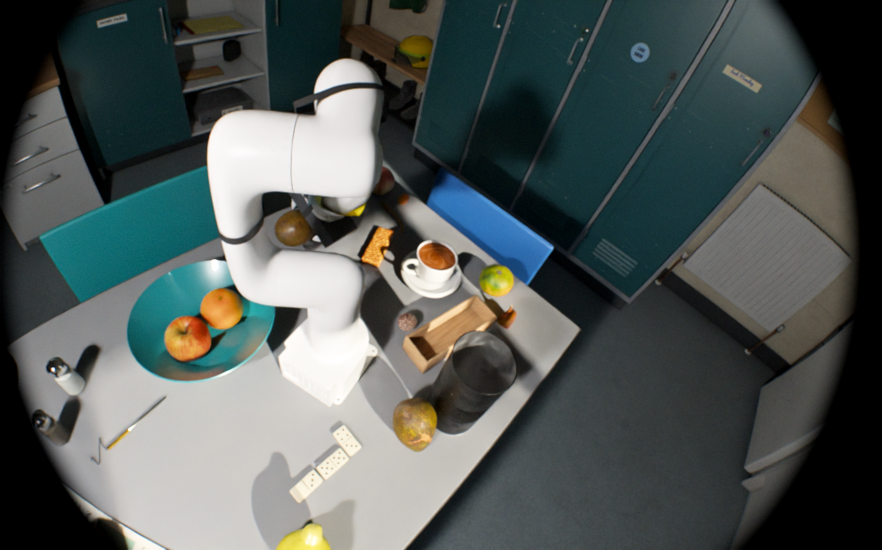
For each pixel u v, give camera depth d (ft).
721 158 4.312
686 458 4.801
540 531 3.904
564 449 4.608
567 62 4.986
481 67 6.052
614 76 4.764
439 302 2.776
